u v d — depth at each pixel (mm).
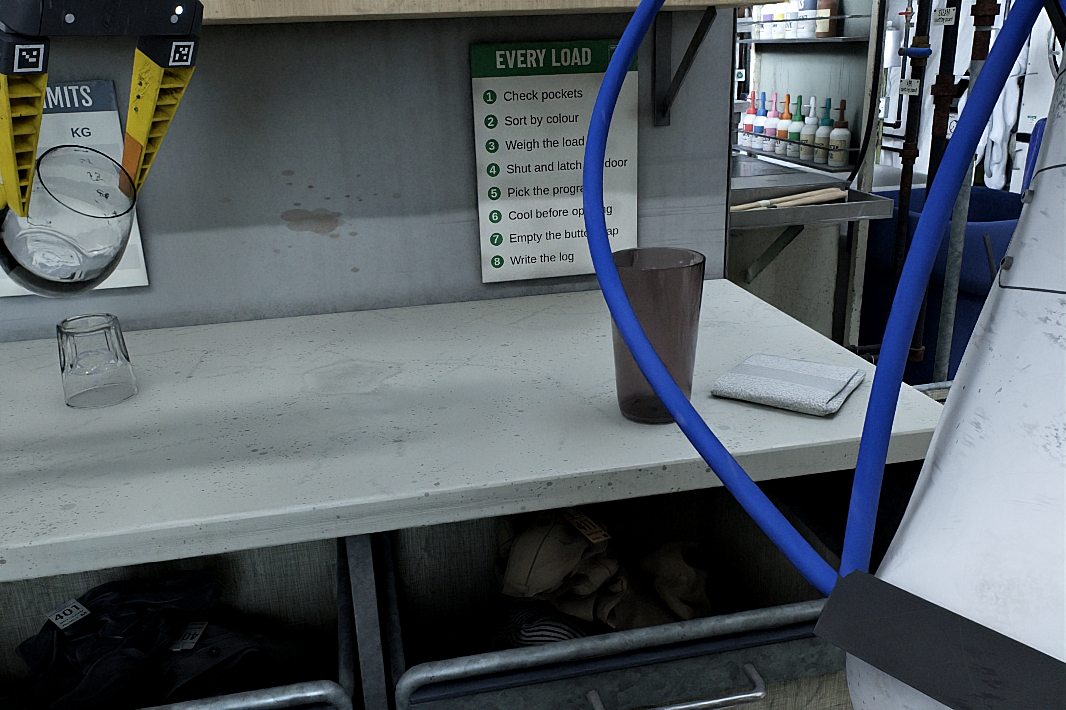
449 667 853
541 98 1273
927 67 6011
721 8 1242
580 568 1116
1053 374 234
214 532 750
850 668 253
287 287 1296
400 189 1285
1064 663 199
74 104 1154
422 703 855
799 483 1201
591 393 981
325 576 1374
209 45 1176
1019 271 258
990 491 232
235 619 1366
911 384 2083
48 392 1041
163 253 1246
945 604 222
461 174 1296
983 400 252
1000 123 5149
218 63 1185
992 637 209
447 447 862
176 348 1180
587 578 1116
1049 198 251
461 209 1312
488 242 1323
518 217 1321
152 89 659
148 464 849
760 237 1981
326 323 1265
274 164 1239
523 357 1100
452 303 1341
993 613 213
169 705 813
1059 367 233
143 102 668
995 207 2215
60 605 1067
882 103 5243
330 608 1393
